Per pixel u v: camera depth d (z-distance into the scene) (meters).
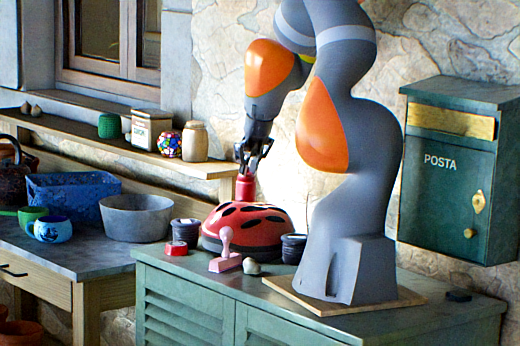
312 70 3.250
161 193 3.779
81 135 3.941
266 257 3.134
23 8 4.441
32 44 4.505
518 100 2.653
